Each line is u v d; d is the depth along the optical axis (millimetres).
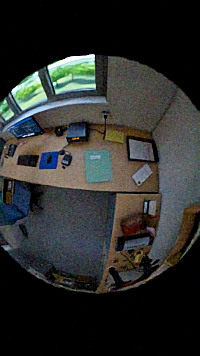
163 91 285
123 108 676
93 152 875
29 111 681
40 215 1436
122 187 807
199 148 220
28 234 1305
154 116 656
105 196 1513
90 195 1521
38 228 1367
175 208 471
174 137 510
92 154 870
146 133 936
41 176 843
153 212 563
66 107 691
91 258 1225
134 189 801
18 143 966
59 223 1411
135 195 731
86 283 653
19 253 822
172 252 127
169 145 607
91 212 1458
